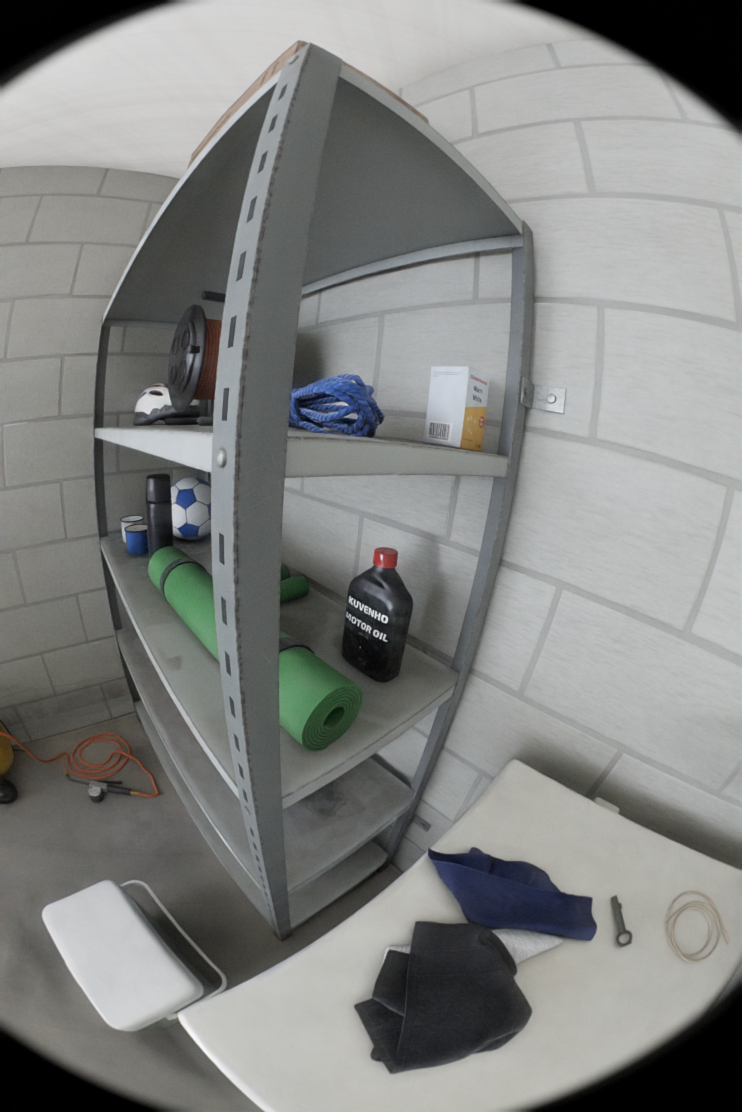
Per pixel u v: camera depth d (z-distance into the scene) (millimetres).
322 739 454
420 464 350
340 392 357
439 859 337
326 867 582
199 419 613
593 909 224
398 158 263
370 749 483
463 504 623
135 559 1012
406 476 706
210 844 887
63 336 846
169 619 732
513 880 289
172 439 319
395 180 315
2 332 678
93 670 1303
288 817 699
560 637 521
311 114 130
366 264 627
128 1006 225
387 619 573
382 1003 154
